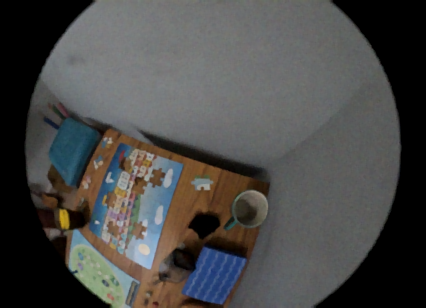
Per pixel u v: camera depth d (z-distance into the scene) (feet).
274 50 0.504
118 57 0.759
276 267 0.652
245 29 0.456
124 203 1.081
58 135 1.641
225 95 0.911
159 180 1.232
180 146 2.128
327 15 0.209
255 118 1.021
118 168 1.228
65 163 1.423
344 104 0.540
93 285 0.507
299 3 0.234
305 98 0.672
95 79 1.073
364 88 0.349
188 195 1.193
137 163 1.272
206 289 0.678
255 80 0.716
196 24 0.487
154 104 1.273
